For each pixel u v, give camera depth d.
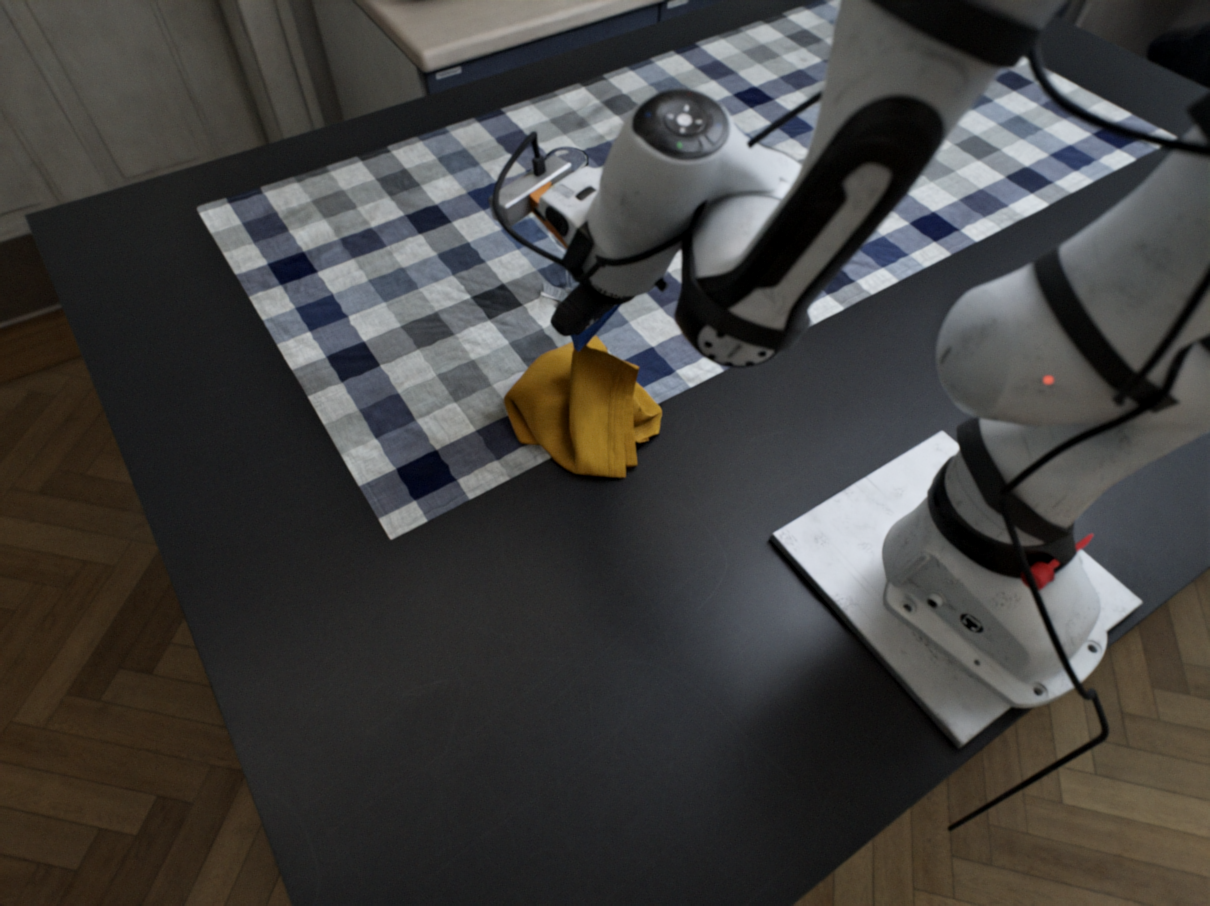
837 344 1.074
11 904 1.437
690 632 0.825
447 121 1.372
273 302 1.102
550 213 0.730
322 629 0.821
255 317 1.086
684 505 0.918
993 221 1.231
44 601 1.773
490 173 1.286
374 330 1.074
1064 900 1.463
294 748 0.752
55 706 1.639
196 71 2.072
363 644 0.812
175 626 1.742
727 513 0.912
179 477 0.930
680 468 0.949
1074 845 1.517
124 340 1.056
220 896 1.444
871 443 0.975
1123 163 1.322
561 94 1.427
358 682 0.789
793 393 1.021
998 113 1.407
